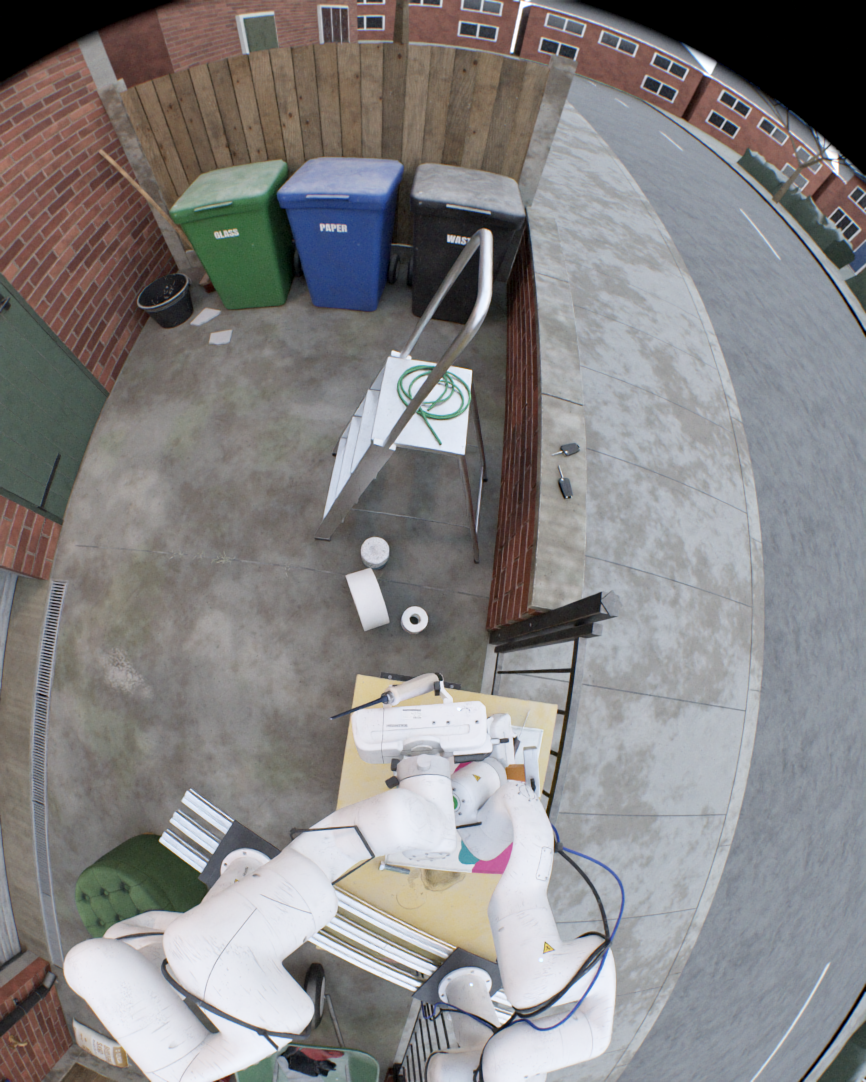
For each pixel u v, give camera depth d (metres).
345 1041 1.692
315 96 0.651
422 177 1.000
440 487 1.821
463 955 0.793
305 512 1.814
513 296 1.713
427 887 0.837
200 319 1.860
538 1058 0.329
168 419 1.838
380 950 0.800
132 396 1.848
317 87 0.591
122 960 0.267
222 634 1.789
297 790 1.760
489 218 1.058
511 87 0.481
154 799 1.754
